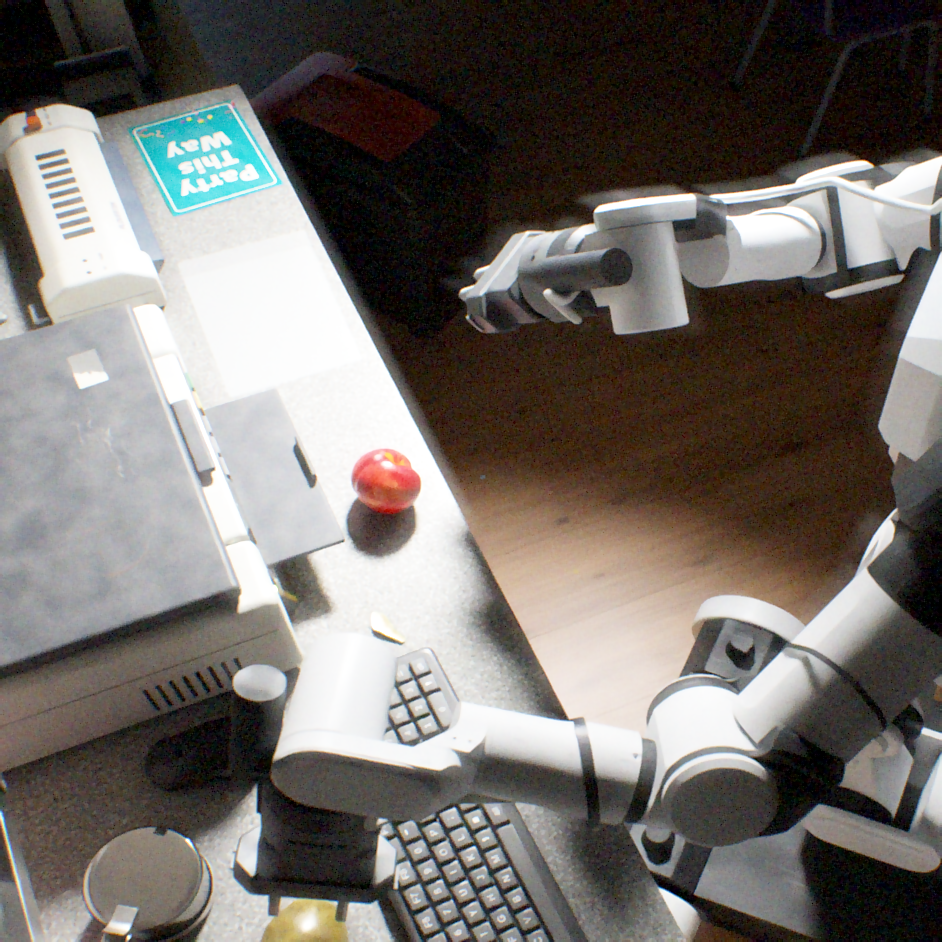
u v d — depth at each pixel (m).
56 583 1.155
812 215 1.278
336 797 0.871
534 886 1.165
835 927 1.893
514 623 1.340
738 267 1.198
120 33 1.973
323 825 0.915
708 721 0.923
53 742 1.210
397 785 0.862
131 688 1.191
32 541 1.179
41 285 1.506
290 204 1.682
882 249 1.271
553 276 1.135
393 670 0.940
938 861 1.825
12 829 1.038
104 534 1.186
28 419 1.259
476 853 1.179
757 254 1.210
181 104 1.790
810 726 0.894
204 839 1.198
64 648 1.122
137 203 1.622
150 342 1.348
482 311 1.258
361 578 1.364
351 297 2.773
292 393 1.503
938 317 0.976
